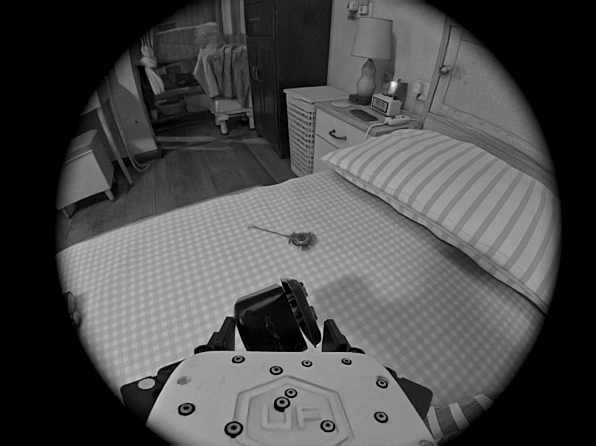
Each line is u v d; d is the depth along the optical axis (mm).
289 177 1635
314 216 508
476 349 298
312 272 392
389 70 1114
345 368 96
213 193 1460
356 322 331
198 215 499
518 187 389
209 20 2266
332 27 1341
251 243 440
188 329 311
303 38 1323
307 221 494
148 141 1712
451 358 290
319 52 1430
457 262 419
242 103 2001
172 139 2131
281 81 1442
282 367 92
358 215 515
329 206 532
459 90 693
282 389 80
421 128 872
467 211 380
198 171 1666
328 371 92
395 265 411
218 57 1710
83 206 1332
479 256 364
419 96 1017
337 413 69
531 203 354
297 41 1320
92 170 1159
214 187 1512
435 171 448
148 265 391
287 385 83
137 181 1557
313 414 68
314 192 579
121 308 325
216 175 1627
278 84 1446
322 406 73
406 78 1047
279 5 1130
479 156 492
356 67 1306
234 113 2099
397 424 65
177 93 2754
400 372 279
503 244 332
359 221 499
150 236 442
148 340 294
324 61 1488
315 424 65
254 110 1991
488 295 363
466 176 425
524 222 336
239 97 1959
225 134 2189
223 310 337
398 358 292
